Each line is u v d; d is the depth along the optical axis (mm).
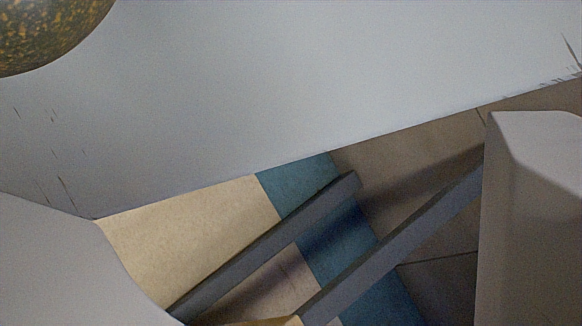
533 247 198
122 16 418
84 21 356
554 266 194
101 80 444
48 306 166
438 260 1901
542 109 1629
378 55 349
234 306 1831
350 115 368
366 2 342
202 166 429
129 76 432
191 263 1808
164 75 418
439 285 1927
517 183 199
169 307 1768
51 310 165
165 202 1802
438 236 1875
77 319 162
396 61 346
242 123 403
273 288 1868
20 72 362
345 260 1936
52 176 499
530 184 195
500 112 220
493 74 325
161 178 449
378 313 1951
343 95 366
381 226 1950
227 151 416
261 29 376
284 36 371
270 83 385
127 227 1767
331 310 1454
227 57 392
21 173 515
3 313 166
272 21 371
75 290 168
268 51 378
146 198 462
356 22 348
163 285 1781
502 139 208
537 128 212
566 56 307
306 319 1435
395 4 336
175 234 1802
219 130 413
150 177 453
